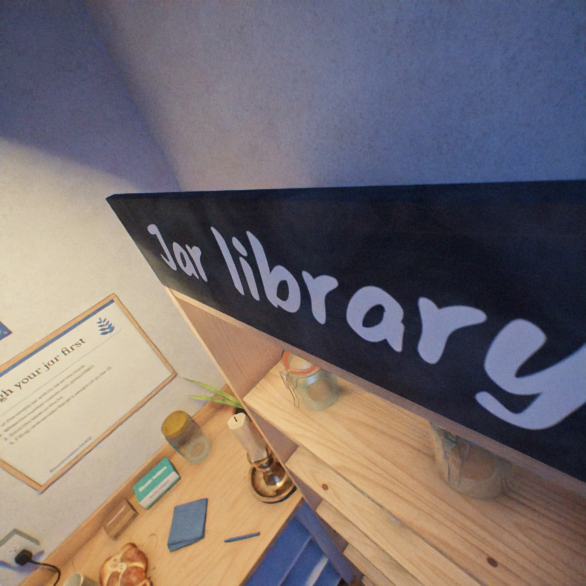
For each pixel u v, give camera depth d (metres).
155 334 1.247
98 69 0.966
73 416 1.098
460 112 0.452
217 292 0.407
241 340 0.716
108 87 0.992
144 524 1.182
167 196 0.346
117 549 1.142
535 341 0.148
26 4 0.837
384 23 0.450
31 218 0.927
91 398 1.126
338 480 0.827
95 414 1.145
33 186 0.917
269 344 0.777
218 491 1.191
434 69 0.443
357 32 0.480
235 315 0.413
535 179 0.440
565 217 0.112
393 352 0.228
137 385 1.230
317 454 0.587
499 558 0.405
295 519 1.281
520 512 0.433
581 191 0.110
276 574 1.159
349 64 0.516
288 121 0.667
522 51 0.375
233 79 0.700
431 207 0.143
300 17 0.523
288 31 0.551
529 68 0.379
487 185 0.134
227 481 1.211
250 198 0.236
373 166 0.596
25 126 0.881
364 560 1.237
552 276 0.126
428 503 0.474
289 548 1.209
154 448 1.339
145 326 1.214
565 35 0.345
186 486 1.248
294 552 1.194
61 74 0.911
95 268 1.063
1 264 0.902
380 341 0.231
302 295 0.267
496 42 0.385
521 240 0.126
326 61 0.538
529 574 0.386
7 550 1.016
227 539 1.044
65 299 1.023
